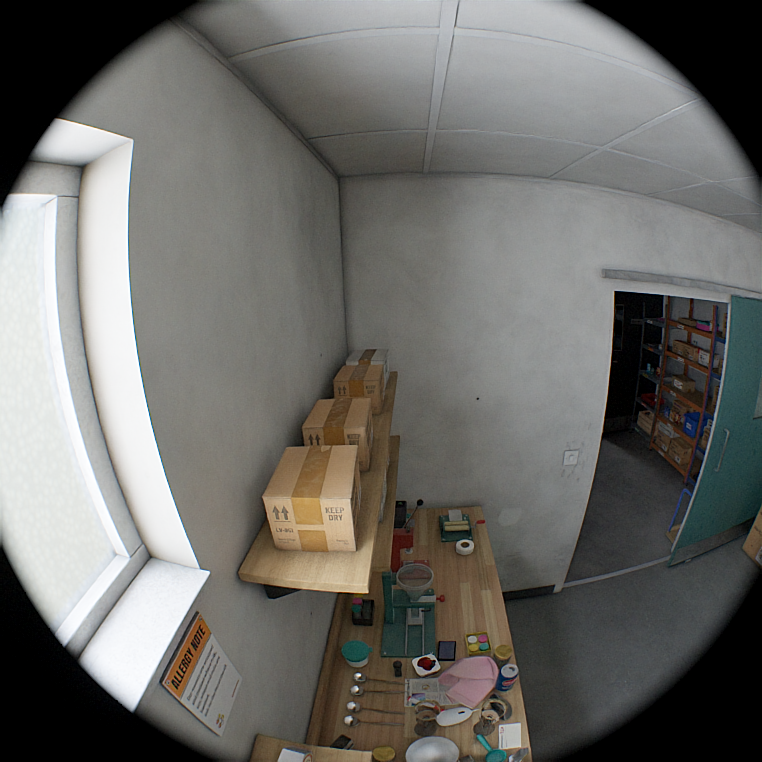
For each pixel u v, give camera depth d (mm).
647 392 4522
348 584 561
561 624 1944
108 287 356
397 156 1318
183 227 460
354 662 1026
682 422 3517
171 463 437
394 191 1634
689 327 3138
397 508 1864
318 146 1124
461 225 1661
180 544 453
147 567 442
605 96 593
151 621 340
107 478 408
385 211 1663
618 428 4656
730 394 1715
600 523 2916
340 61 556
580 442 1919
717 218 1476
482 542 1713
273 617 699
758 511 1971
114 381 388
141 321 383
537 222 1628
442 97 758
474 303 1757
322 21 397
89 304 363
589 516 3049
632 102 576
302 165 1037
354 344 1843
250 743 414
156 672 265
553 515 2056
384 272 1743
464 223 1657
